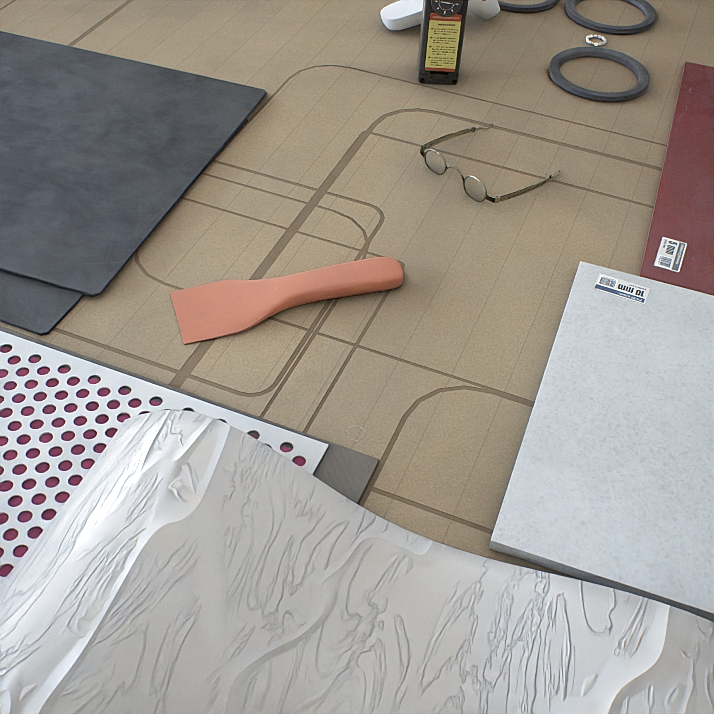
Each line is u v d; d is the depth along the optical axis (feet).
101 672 1.609
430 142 2.977
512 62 3.441
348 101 3.205
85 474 2.050
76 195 2.743
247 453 1.960
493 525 2.020
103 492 1.906
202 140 2.969
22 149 2.896
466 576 1.919
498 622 1.836
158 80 3.214
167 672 1.645
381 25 3.602
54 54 3.311
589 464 2.105
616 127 3.159
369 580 1.899
